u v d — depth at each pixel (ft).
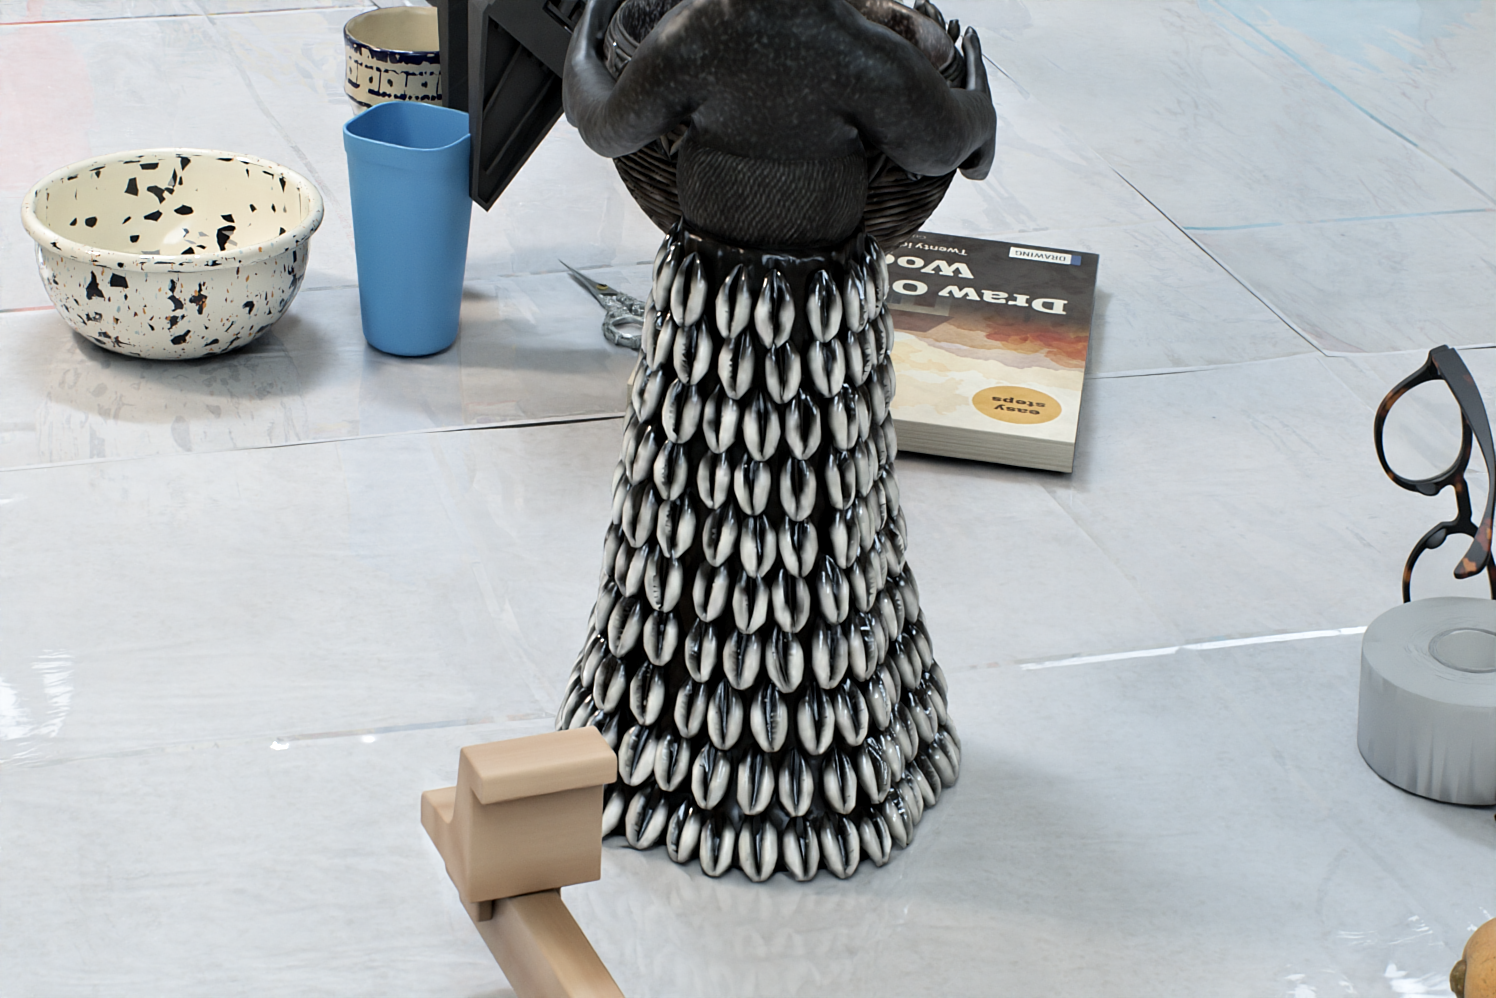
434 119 5.678
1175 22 7.656
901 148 4.152
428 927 4.099
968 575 5.054
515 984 3.825
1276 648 4.902
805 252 4.153
